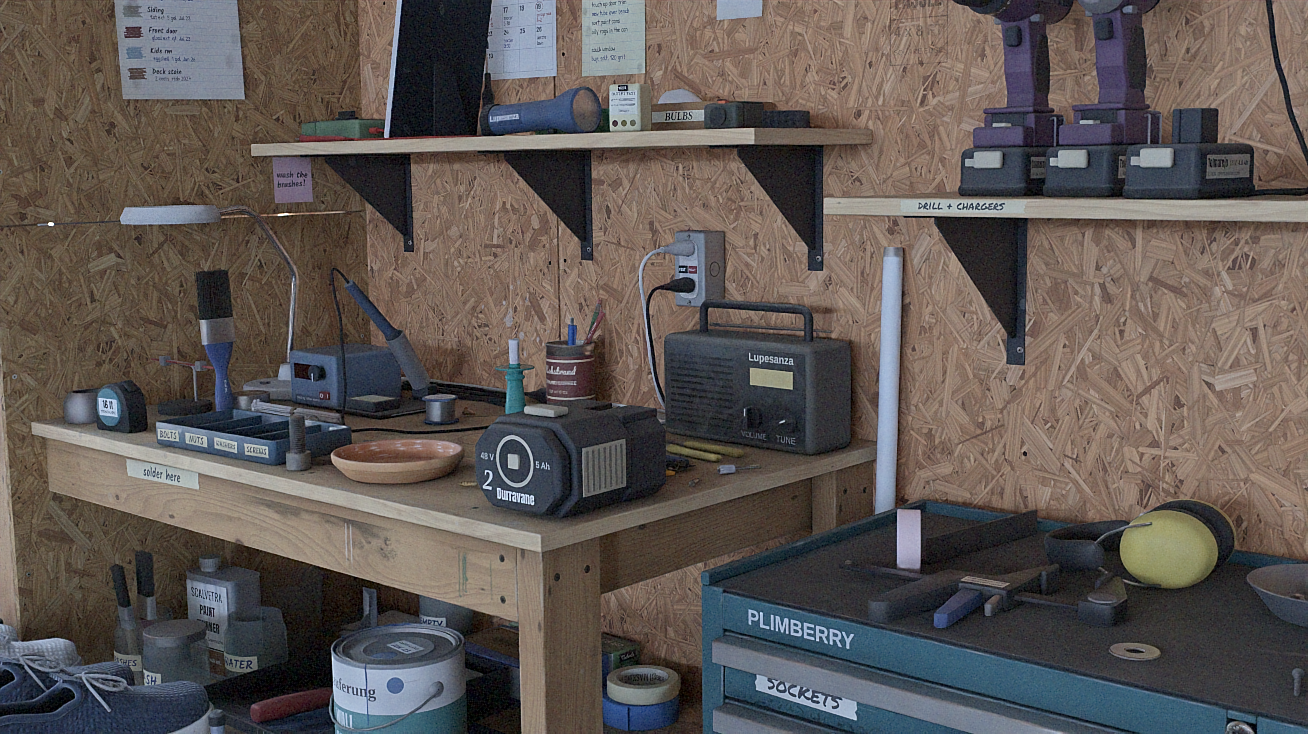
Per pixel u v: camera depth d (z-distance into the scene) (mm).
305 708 2102
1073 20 1742
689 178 2157
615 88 1933
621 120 1935
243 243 2485
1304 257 1598
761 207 2076
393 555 1710
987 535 1714
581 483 1562
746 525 1864
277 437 1955
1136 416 1743
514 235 2415
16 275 2204
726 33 2084
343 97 2610
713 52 2103
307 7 2541
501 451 1593
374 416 2214
